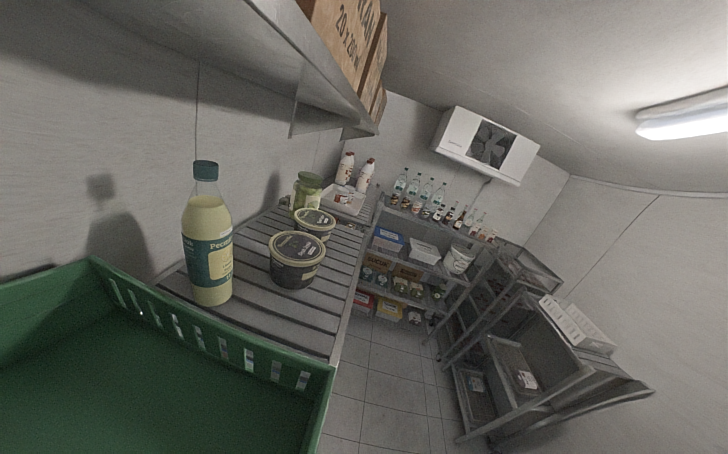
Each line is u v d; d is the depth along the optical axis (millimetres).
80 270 202
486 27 469
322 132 1132
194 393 216
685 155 603
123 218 280
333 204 984
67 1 167
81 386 179
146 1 112
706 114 387
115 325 240
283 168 830
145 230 328
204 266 298
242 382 253
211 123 398
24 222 181
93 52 185
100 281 229
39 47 162
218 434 190
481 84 837
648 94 430
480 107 1136
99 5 156
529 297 1293
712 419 675
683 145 560
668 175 761
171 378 219
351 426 1275
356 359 1786
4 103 157
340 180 1436
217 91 377
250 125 528
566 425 964
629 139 633
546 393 888
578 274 1286
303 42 151
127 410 176
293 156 881
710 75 366
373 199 1403
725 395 669
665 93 415
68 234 212
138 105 245
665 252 850
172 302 213
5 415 161
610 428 823
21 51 157
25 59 159
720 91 381
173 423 182
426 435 1324
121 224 279
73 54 175
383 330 2191
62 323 200
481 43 550
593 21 328
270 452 192
